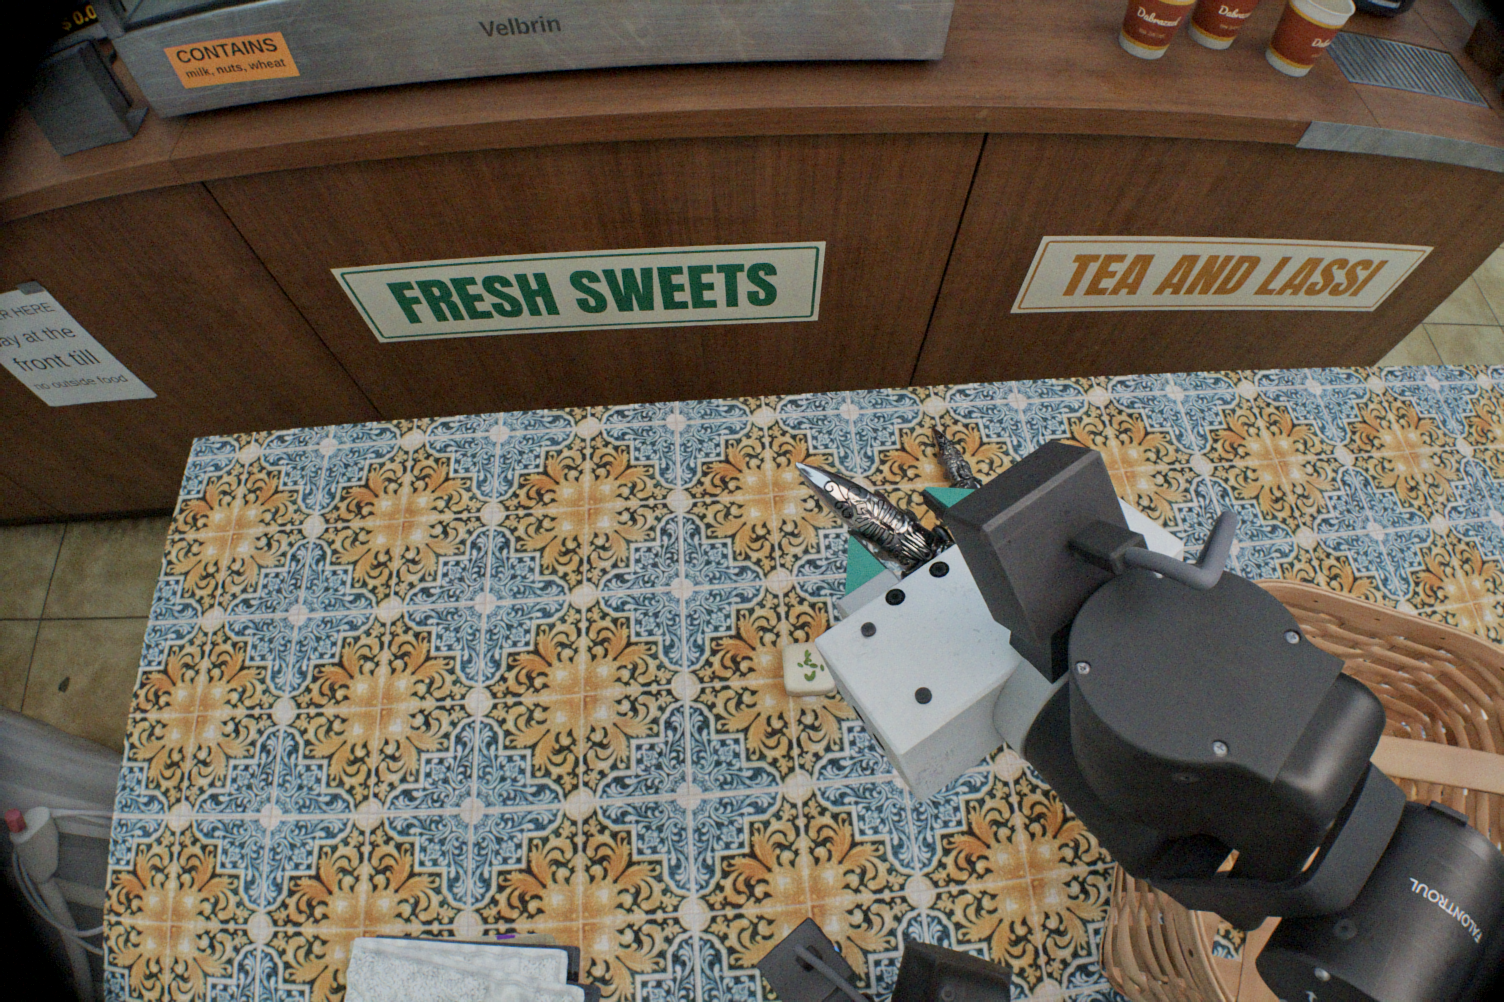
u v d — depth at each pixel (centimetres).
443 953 49.9
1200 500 69.7
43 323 89.2
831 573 65.6
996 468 70.6
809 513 68.1
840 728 59.9
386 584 64.2
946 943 53.2
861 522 34.1
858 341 110.6
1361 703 16.0
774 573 65.5
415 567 64.9
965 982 34.0
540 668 61.4
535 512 67.5
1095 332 112.4
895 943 53.2
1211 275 101.5
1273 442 72.7
